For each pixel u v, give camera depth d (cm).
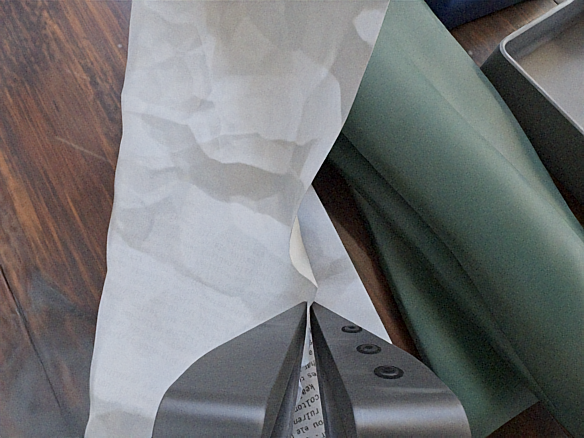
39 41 19.6
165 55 16.9
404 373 7.7
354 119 14.2
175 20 16.7
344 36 11.1
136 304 14.4
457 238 13.3
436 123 13.6
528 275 12.2
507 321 12.9
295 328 10.8
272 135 15.8
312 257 15.8
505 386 14.6
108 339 13.8
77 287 15.8
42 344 15.0
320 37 12.4
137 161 15.8
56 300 15.5
